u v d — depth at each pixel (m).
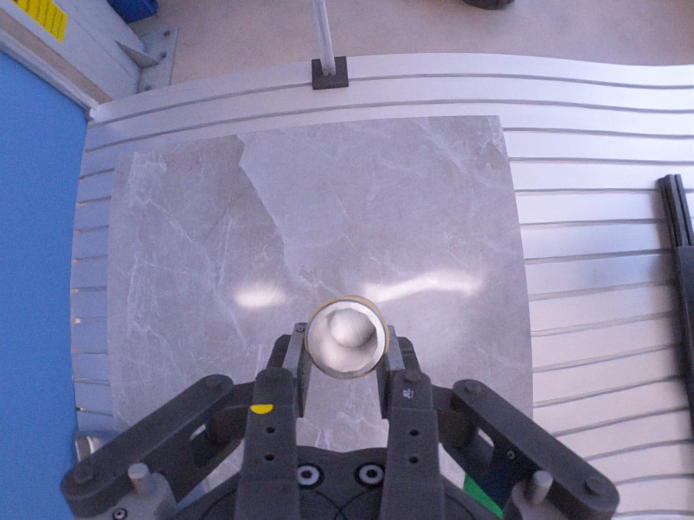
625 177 0.510
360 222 0.536
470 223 0.522
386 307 0.516
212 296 0.539
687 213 0.462
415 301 0.514
